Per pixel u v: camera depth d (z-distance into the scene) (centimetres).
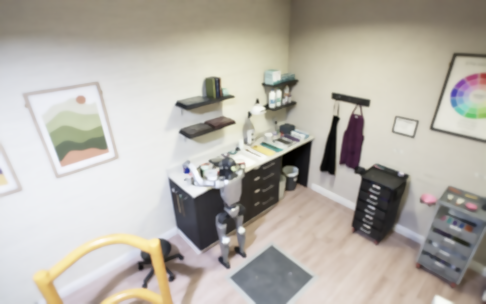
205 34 284.5
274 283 279.1
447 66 249.1
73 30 207.4
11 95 195.6
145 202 302.5
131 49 240.2
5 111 196.3
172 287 278.5
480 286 269.5
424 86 268.0
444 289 267.5
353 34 304.6
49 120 215.3
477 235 243.4
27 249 236.4
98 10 214.0
